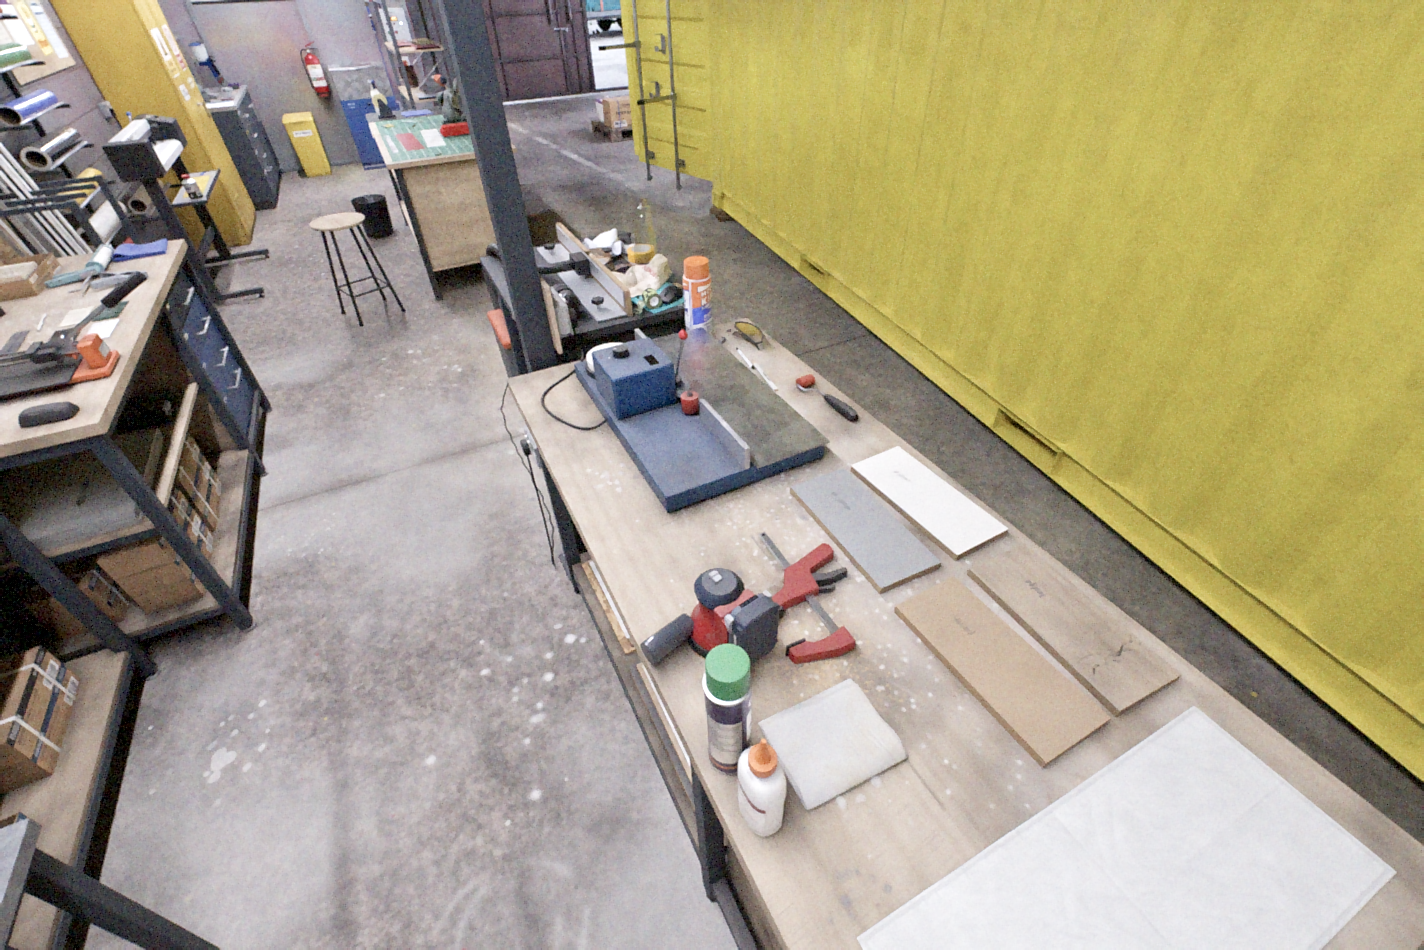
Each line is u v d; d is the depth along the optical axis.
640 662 1.855
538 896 1.565
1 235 2.669
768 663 1.041
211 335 2.888
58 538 1.829
